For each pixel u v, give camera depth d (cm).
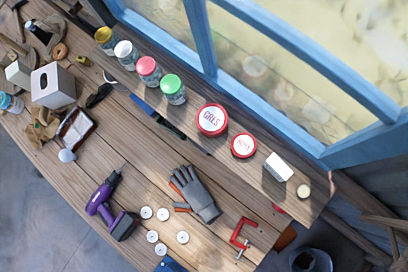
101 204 101.4
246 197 106.2
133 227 101.4
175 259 102.6
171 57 82.0
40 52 116.8
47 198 192.1
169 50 72.2
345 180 76.2
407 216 70.2
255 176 74.3
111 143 109.5
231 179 107.3
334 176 76.4
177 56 72.1
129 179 107.4
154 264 102.2
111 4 68.7
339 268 184.4
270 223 104.7
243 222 103.5
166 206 105.8
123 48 69.6
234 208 105.6
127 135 110.0
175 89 67.7
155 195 106.4
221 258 102.7
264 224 104.6
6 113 112.0
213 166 108.1
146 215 103.9
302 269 183.2
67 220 189.7
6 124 111.3
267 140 75.7
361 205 75.1
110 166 108.2
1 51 117.8
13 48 103.9
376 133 36.9
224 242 103.7
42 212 190.4
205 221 103.0
